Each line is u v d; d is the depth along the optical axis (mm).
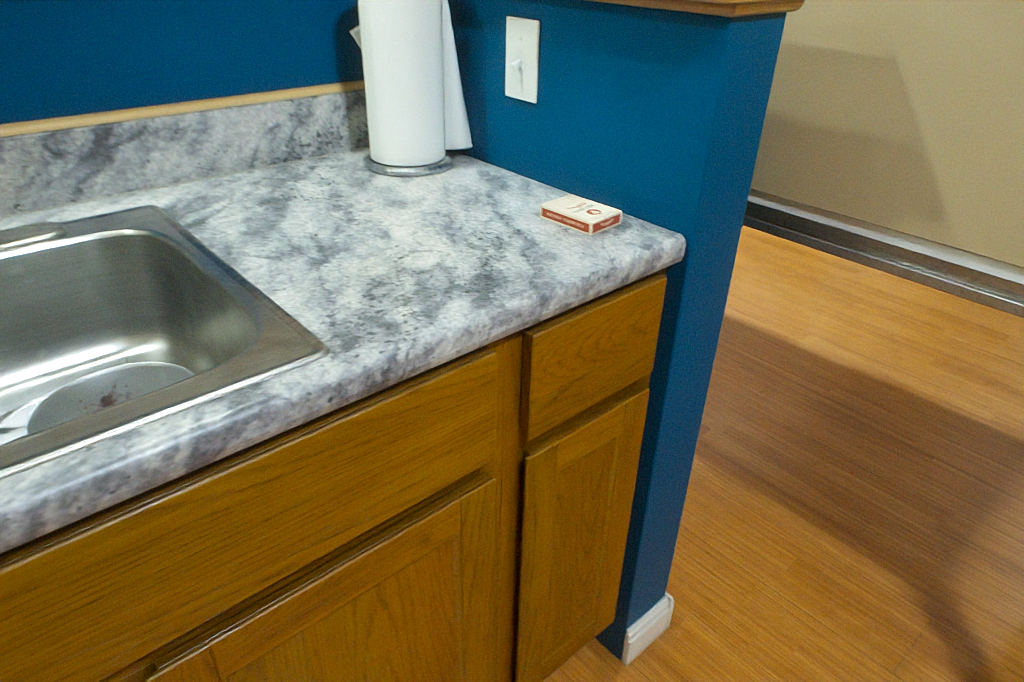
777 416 2093
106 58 935
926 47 885
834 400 2172
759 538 1669
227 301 752
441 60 1071
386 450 697
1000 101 846
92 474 501
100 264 881
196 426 547
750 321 2602
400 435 702
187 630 618
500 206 994
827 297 2791
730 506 1759
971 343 2500
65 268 858
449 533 826
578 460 971
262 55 1069
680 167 887
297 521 655
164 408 559
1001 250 898
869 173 988
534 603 1048
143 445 525
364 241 872
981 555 1639
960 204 916
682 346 1012
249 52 1055
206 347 864
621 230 925
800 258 3121
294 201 991
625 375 955
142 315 928
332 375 615
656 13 839
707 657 1391
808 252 3183
